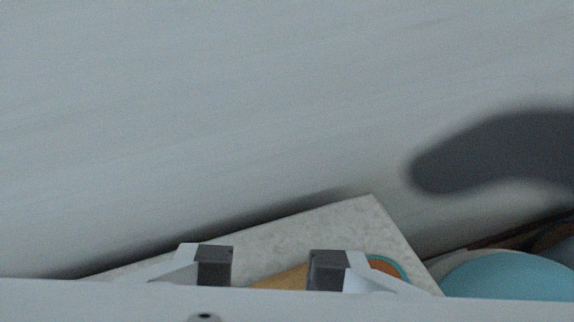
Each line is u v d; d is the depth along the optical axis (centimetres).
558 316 12.7
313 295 13.1
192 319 11.5
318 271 16.7
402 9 26.6
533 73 40.2
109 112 26.4
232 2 22.1
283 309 12.3
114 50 22.4
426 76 34.6
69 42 21.1
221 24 23.1
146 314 11.7
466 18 29.5
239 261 43.7
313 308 12.4
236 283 42.9
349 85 32.2
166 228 44.8
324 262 17.0
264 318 11.9
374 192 55.9
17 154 27.1
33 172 29.3
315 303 12.6
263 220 51.9
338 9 24.9
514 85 41.2
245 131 33.2
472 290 75.7
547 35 34.9
